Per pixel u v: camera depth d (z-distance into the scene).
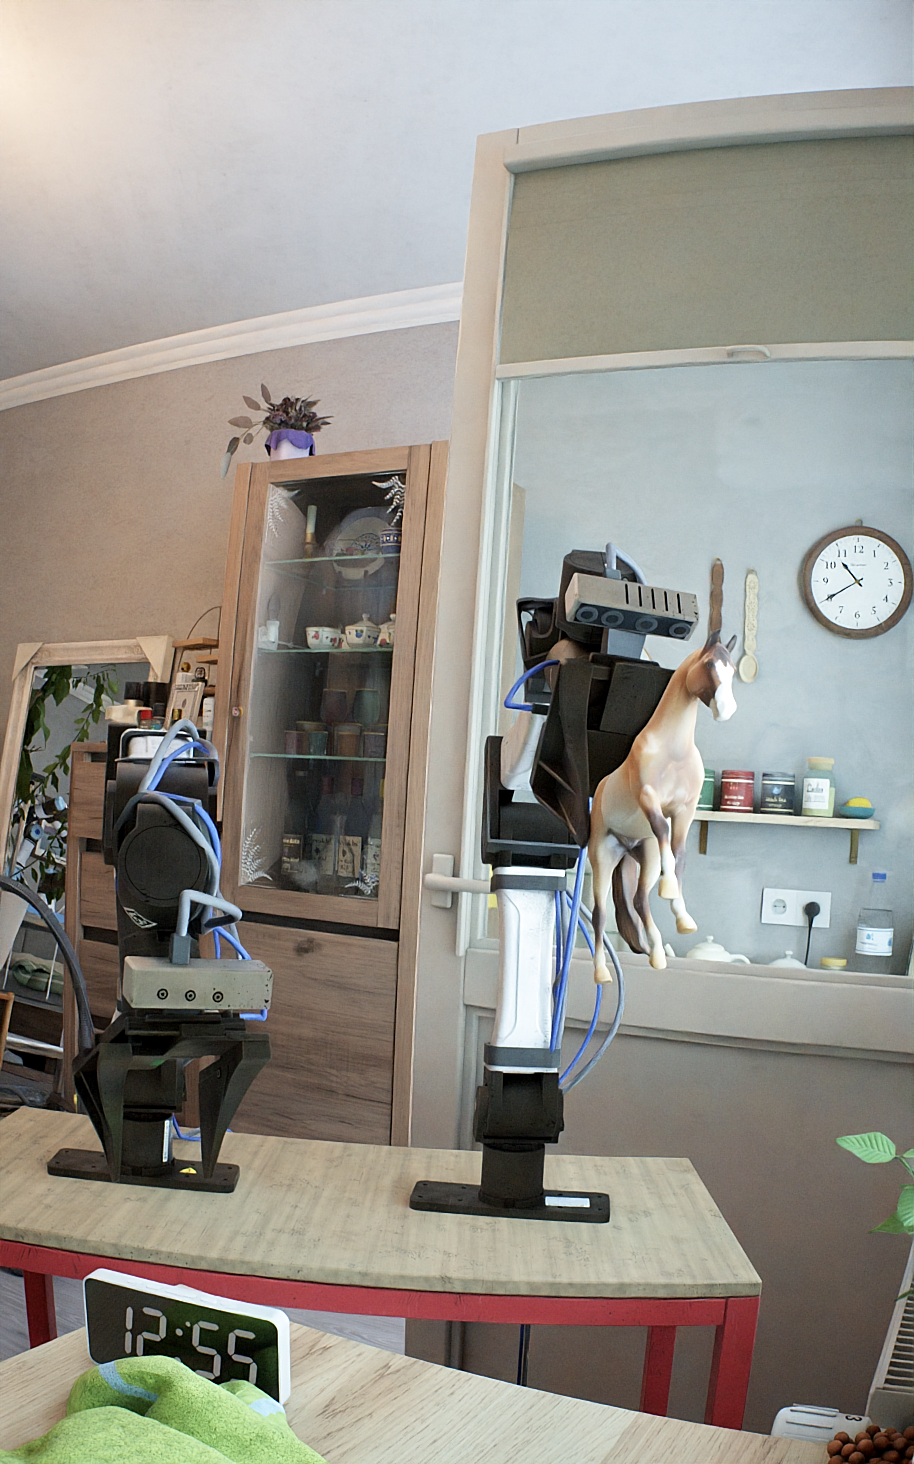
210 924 0.756
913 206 1.385
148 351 3.622
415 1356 1.631
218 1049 0.739
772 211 1.463
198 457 3.586
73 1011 2.968
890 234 1.398
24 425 3.946
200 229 2.783
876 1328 1.400
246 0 1.779
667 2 1.775
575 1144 1.577
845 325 1.422
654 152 1.535
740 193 1.482
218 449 3.555
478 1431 0.684
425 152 2.402
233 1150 1.247
